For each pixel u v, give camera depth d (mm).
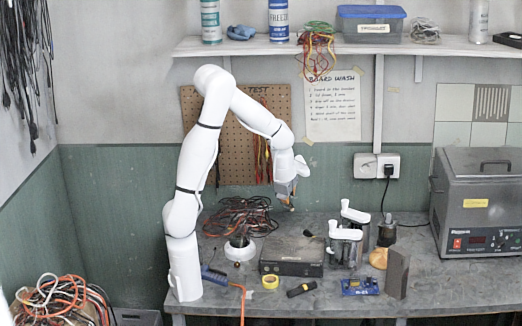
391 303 1748
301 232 2156
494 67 1965
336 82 2054
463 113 2050
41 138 2130
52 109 2213
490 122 2052
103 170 2305
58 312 1635
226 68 2067
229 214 2301
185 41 1950
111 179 2319
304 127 2143
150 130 2210
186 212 1667
